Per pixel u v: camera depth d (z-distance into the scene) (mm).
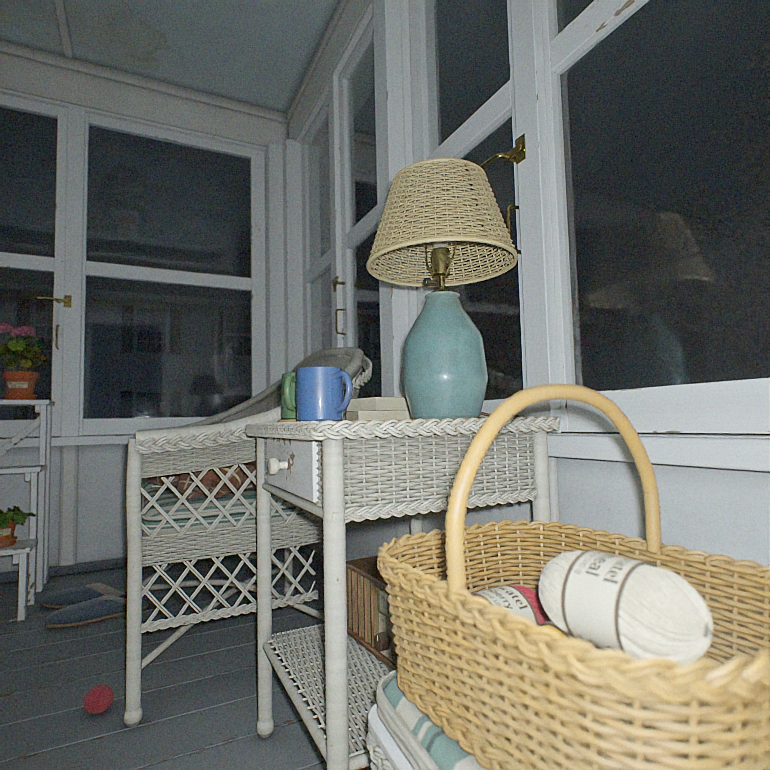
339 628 655
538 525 654
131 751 985
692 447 686
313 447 740
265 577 1035
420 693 471
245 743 1001
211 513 1208
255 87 2561
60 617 1605
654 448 737
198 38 2229
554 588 430
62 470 2210
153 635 1533
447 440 763
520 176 1080
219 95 2616
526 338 1058
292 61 2384
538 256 1029
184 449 1109
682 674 269
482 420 754
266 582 1035
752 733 280
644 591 374
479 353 864
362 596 976
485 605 370
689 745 276
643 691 277
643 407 842
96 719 1095
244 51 2313
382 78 1588
